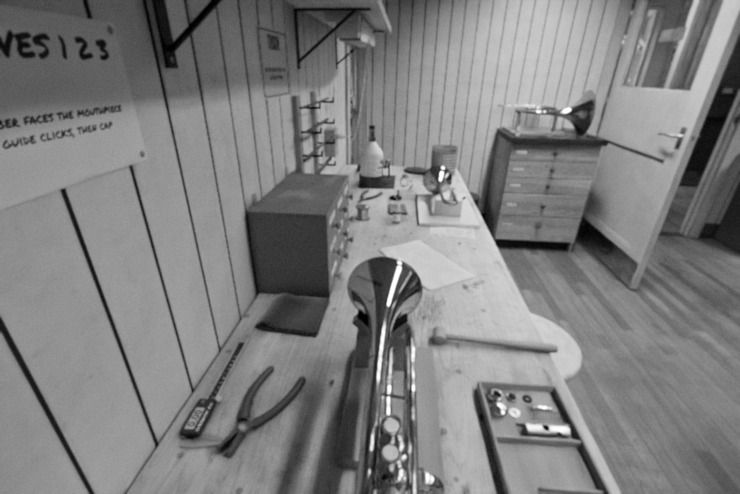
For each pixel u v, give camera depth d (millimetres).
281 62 944
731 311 2251
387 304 530
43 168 331
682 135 2061
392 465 306
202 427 518
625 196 2579
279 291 838
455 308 799
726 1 1826
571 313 2220
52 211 344
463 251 1050
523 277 2601
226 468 476
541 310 2245
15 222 311
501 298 835
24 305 322
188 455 491
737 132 2845
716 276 2636
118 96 413
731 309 2270
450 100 2979
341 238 956
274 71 897
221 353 667
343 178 990
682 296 2397
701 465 1368
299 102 1073
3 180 298
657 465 1367
